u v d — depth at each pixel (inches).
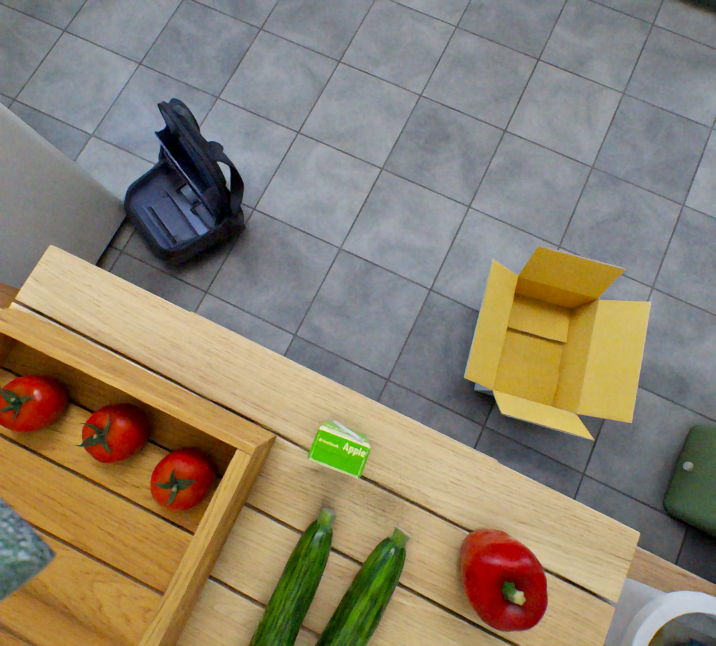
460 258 52.60
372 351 50.47
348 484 18.65
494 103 56.67
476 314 51.27
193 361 19.68
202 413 16.06
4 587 3.33
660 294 51.68
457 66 57.75
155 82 57.42
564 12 59.33
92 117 56.45
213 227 48.76
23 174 37.58
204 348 19.79
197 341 19.85
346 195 54.22
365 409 19.25
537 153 55.27
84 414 18.90
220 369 19.60
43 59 58.14
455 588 17.85
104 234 50.32
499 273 43.51
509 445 48.41
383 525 18.33
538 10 59.41
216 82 57.39
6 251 39.44
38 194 39.84
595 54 58.04
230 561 18.07
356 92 57.04
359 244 52.98
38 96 57.06
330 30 58.89
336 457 14.90
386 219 53.59
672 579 29.33
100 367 15.74
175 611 13.86
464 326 51.00
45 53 58.32
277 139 55.75
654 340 50.62
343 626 16.13
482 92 56.99
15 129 35.18
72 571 17.70
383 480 18.67
